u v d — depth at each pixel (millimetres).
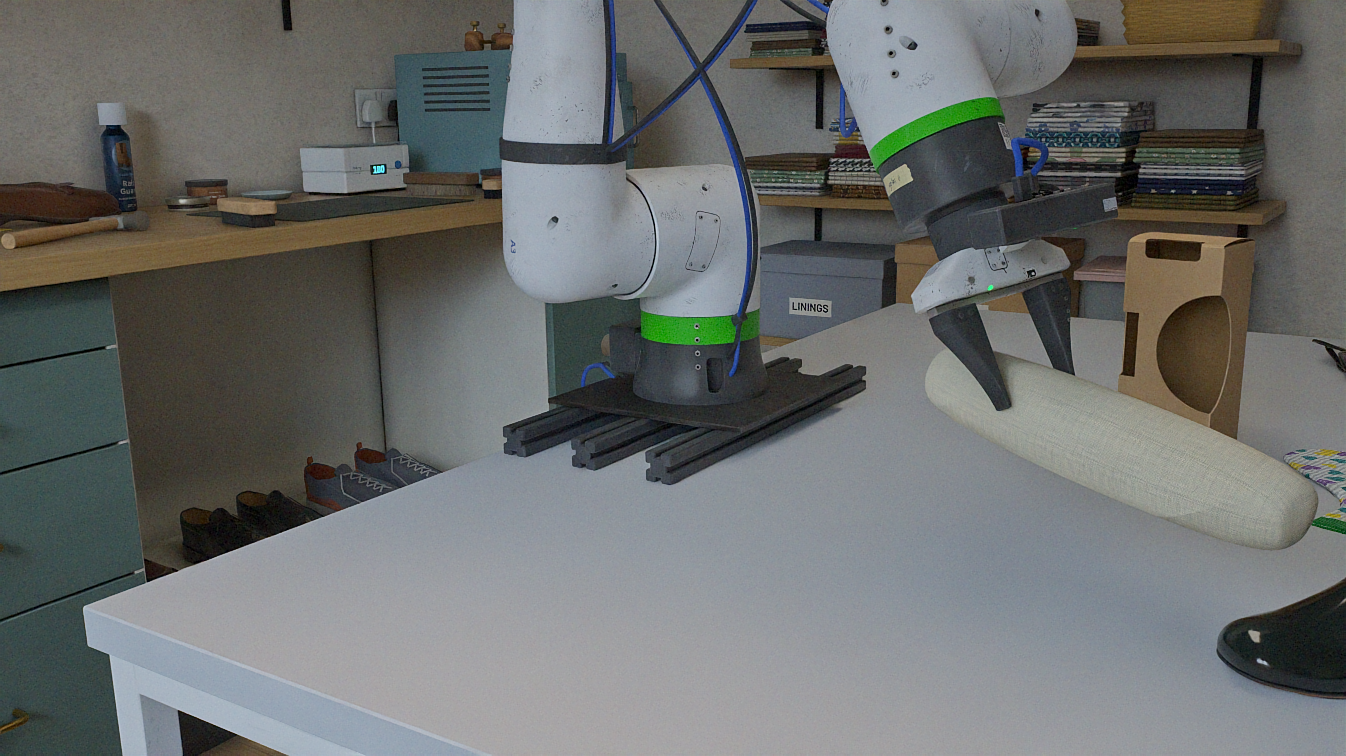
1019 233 827
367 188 2608
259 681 797
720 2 3208
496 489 1159
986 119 888
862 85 911
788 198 2854
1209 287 1145
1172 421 821
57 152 2232
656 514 1082
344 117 2783
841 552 986
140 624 870
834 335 1874
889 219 3067
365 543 1023
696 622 859
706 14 3238
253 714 826
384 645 830
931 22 889
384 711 740
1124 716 720
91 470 1756
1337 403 1424
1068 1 2726
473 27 2850
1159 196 2435
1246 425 1337
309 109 2698
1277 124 2546
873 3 895
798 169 2860
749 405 1312
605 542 1016
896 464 1217
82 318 1718
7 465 1652
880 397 1487
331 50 2730
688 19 3271
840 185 2809
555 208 1166
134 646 873
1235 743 689
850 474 1187
